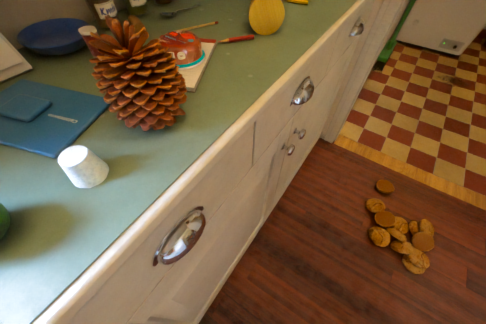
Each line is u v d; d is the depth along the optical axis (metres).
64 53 0.382
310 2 0.559
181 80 0.270
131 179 0.250
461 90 1.818
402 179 1.308
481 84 1.867
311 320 0.904
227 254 0.692
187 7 0.528
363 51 1.006
